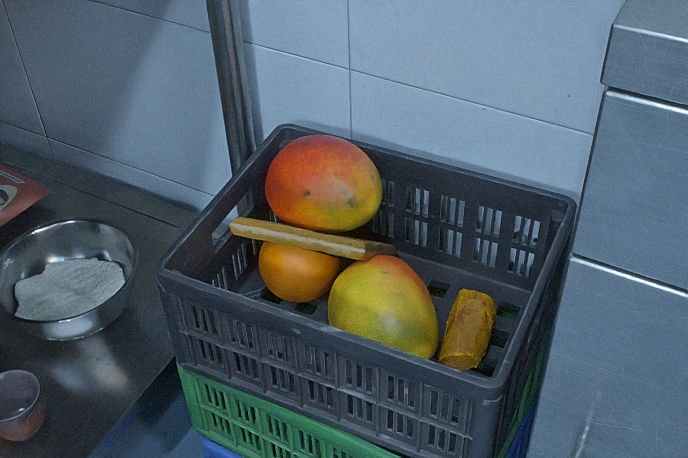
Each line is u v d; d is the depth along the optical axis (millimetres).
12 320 1112
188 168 1330
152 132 1318
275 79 1119
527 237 1077
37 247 1210
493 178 981
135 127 1331
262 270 1021
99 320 1114
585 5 848
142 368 1121
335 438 939
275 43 1080
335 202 952
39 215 1351
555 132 959
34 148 1512
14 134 1516
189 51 1166
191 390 1058
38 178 1420
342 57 1041
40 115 1441
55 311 1153
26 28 1309
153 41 1188
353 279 944
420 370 792
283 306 1057
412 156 1015
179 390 1401
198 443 1325
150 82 1246
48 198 1382
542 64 913
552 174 997
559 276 996
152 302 1207
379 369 826
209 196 1348
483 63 948
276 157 1003
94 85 1315
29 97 1420
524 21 892
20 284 1185
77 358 1136
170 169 1355
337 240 939
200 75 1185
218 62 1057
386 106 1056
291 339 865
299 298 1019
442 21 940
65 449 1033
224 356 933
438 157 1066
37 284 1195
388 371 827
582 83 904
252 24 1079
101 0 1187
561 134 956
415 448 890
